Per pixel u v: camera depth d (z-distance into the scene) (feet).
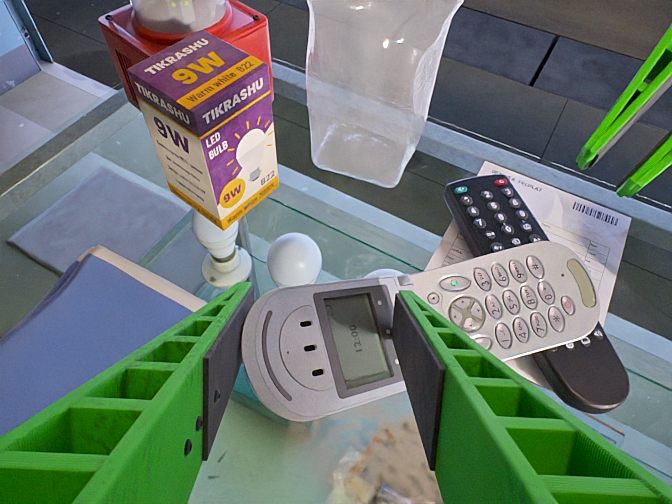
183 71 0.996
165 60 1.017
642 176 0.434
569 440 0.208
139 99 1.046
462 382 0.248
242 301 0.390
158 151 1.169
